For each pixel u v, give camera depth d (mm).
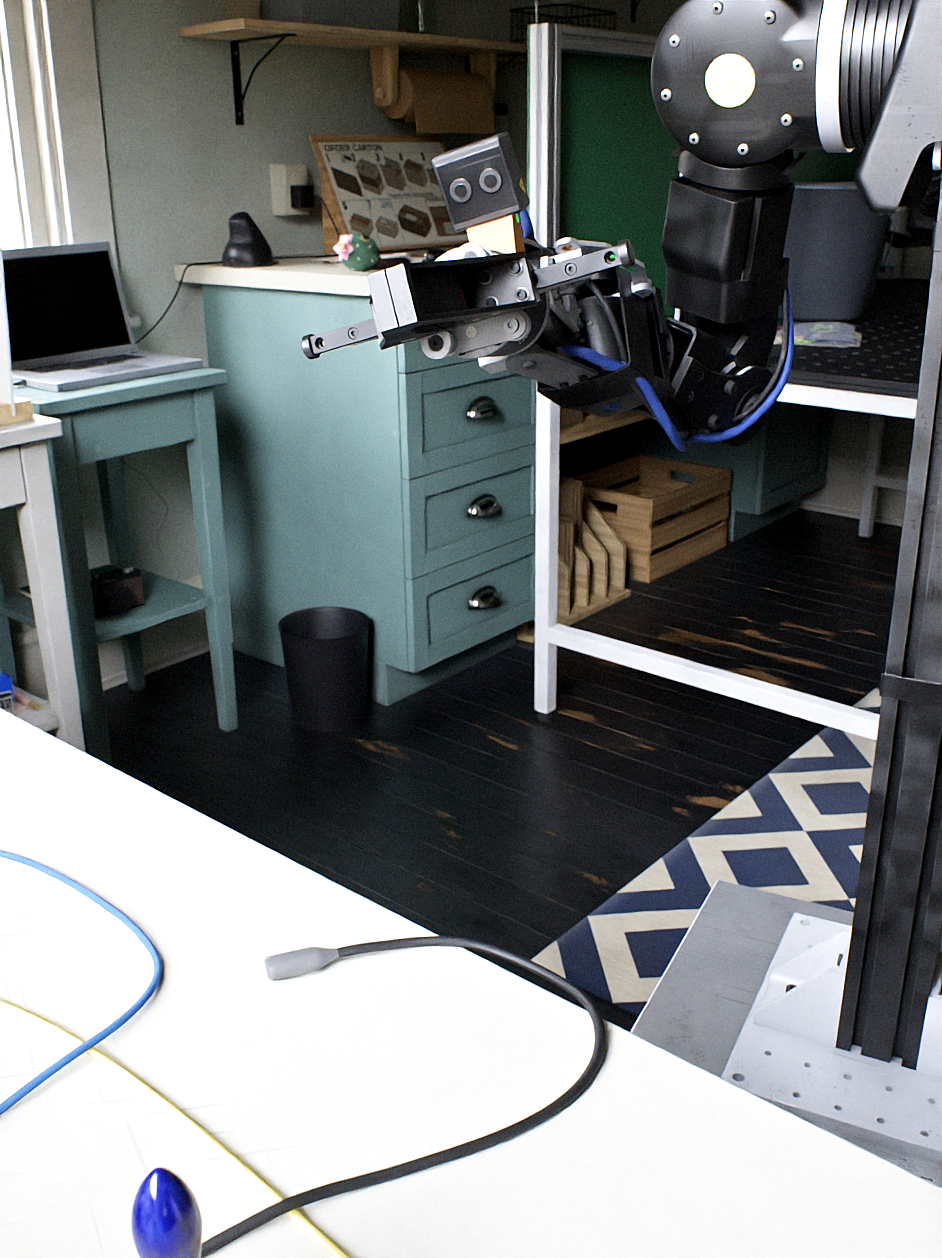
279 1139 491
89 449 2113
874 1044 889
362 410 2412
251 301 2536
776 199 758
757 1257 433
